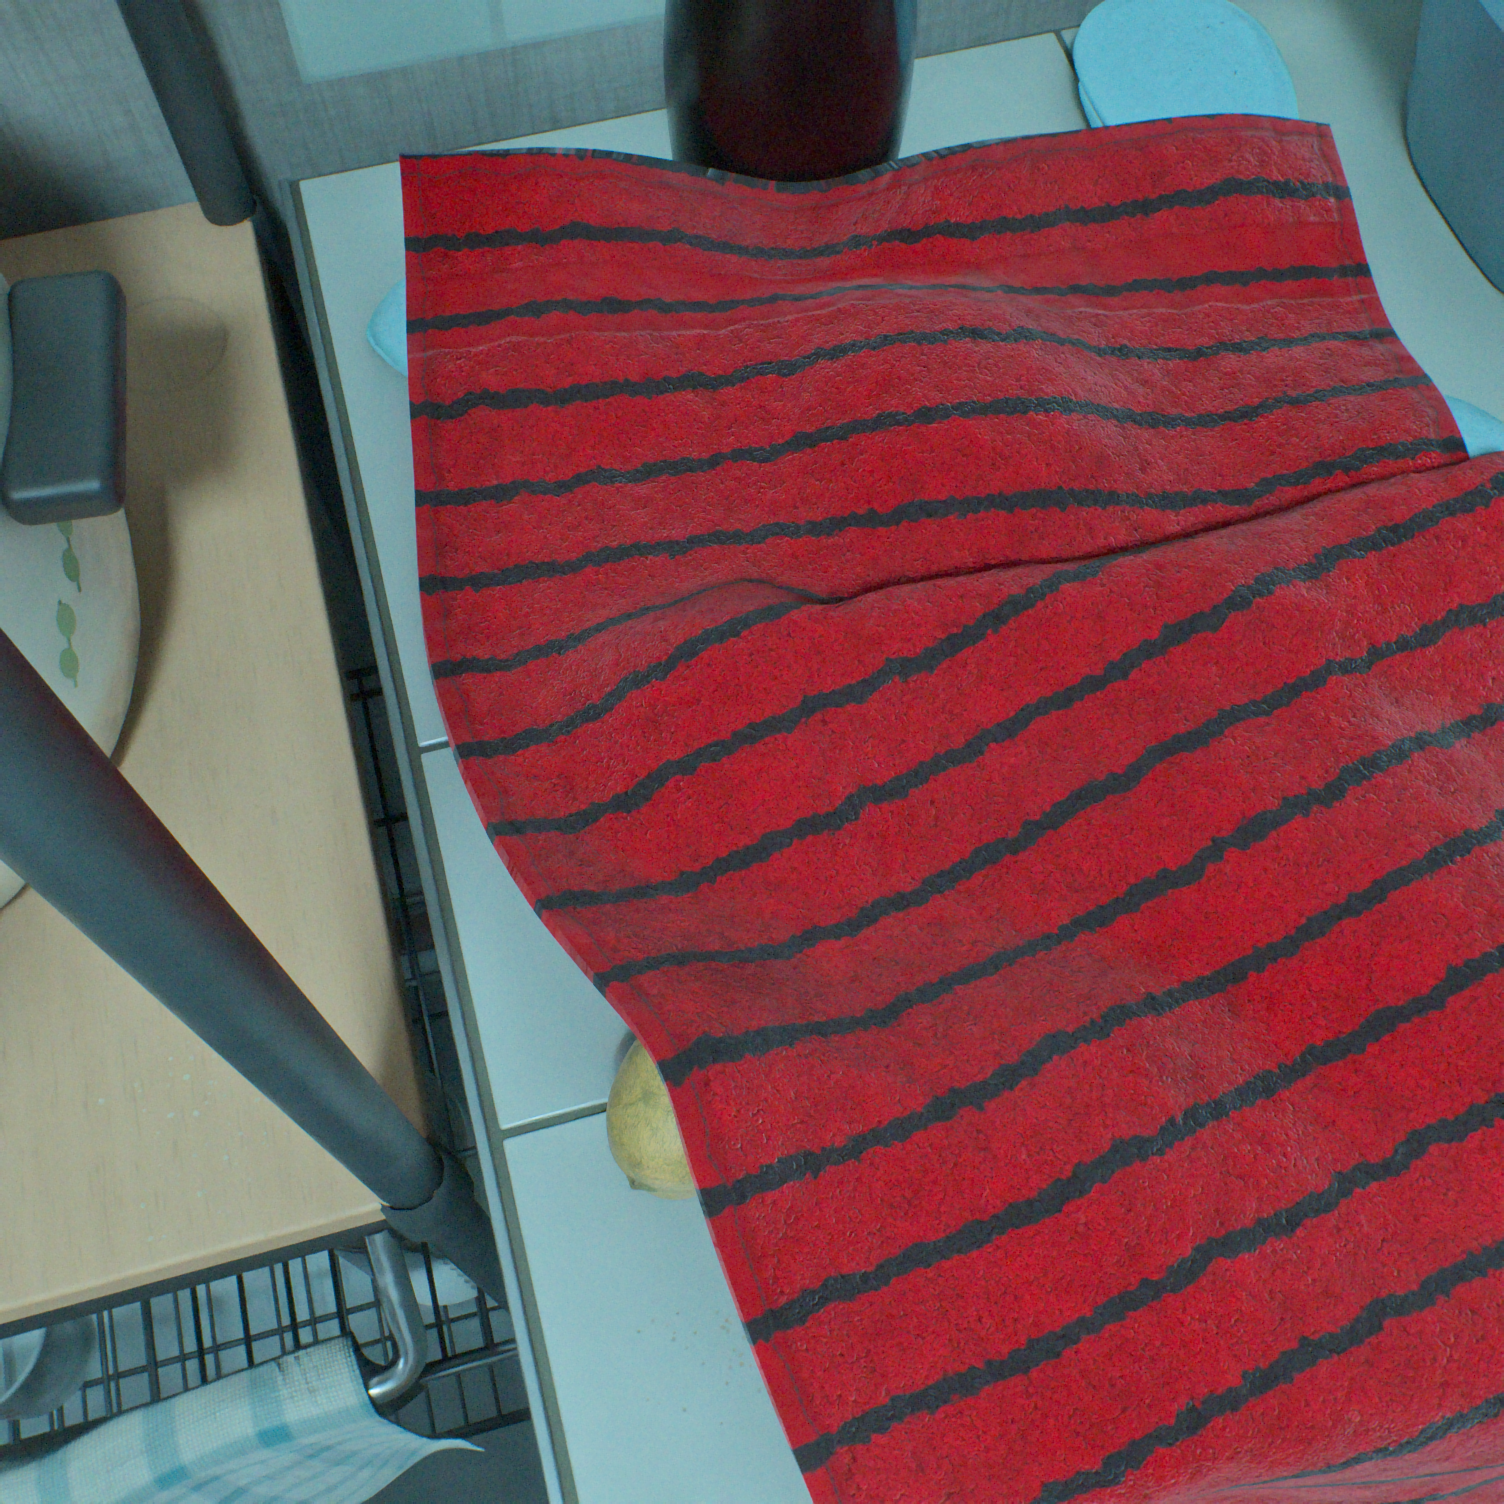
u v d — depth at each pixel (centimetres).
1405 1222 41.7
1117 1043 42.1
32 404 37.9
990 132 60.1
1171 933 45.1
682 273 55.3
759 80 48.8
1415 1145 42.3
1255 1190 41.2
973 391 51.5
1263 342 54.7
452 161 52.7
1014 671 47.1
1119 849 45.6
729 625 46.5
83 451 37.3
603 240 54.5
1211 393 53.6
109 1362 117.7
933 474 50.8
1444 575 47.8
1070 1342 39.6
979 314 53.4
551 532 51.5
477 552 51.0
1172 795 45.4
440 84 59.7
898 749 46.7
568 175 53.0
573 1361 40.7
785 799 45.4
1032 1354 39.5
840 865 45.5
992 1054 41.8
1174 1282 40.1
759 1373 40.5
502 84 60.5
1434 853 44.4
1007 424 51.1
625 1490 39.3
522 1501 113.4
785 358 53.6
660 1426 40.0
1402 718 46.8
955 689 47.1
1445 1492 44.7
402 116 60.5
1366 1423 39.7
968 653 46.8
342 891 46.5
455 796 47.8
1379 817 44.8
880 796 46.3
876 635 46.3
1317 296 55.8
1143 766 45.9
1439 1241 41.5
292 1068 30.1
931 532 50.8
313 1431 45.2
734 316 54.6
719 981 41.1
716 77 49.4
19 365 38.5
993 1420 39.0
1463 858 44.3
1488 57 51.4
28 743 18.3
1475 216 55.6
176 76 52.2
